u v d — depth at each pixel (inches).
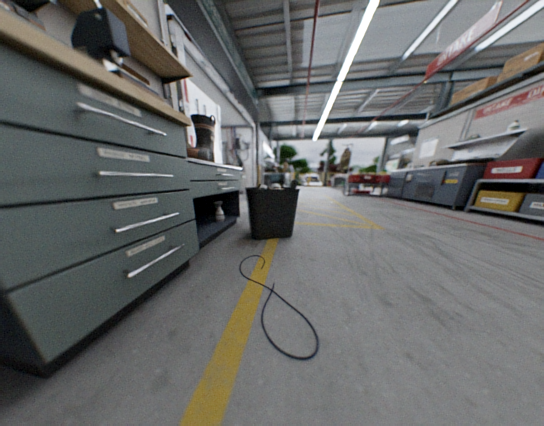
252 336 16.58
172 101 50.20
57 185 11.20
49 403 11.53
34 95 10.00
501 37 95.89
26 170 9.88
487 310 20.22
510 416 11.12
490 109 95.32
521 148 73.65
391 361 14.42
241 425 10.60
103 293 14.39
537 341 16.36
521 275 27.82
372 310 20.04
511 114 85.72
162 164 19.77
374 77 134.01
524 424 10.76
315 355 14.85
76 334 12.73
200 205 59.48
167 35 47.82
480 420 10.92
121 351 15.03
